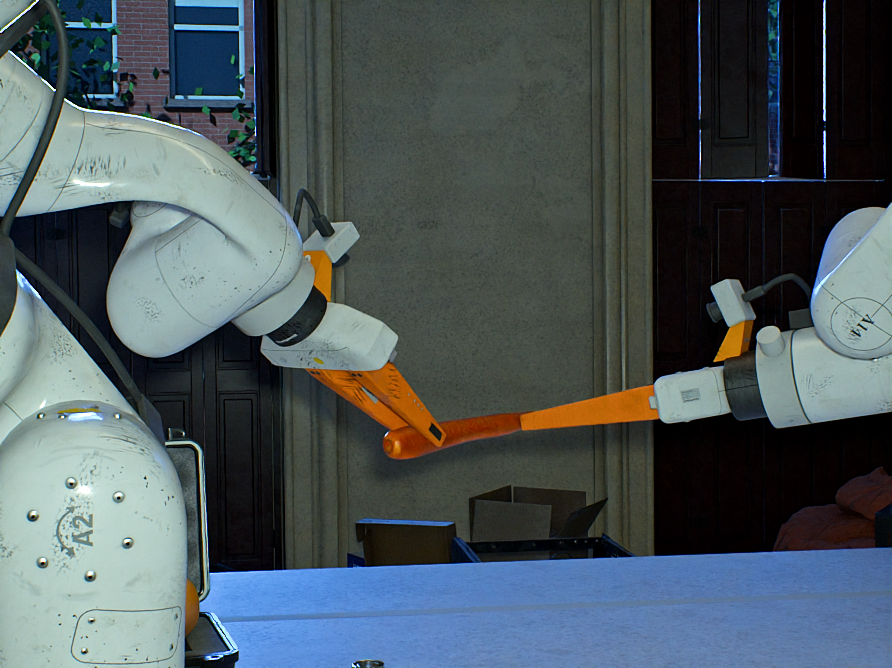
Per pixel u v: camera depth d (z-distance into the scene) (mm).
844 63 3880
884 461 3939
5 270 603
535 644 1405
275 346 1053
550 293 3556
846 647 1381
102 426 595
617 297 3552
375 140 3473
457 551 2167
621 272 3566
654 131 3805
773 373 1007
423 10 3484
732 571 1760
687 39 3805
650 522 3594
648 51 3559
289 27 3420
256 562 3655
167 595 600
